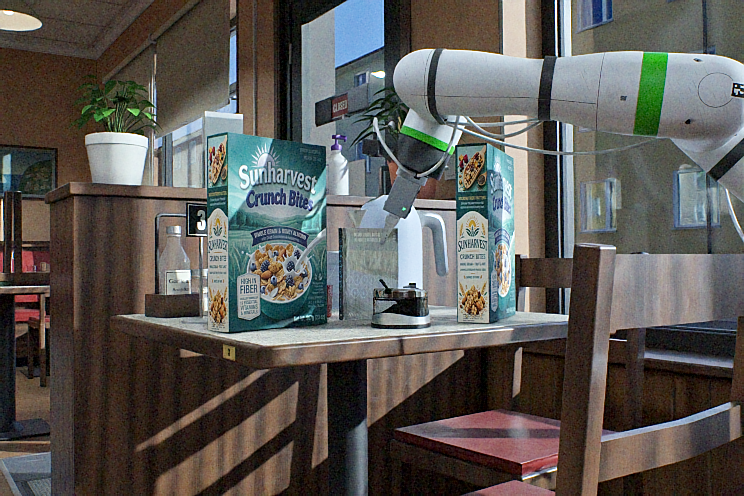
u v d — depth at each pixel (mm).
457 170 1226
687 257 792
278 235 1152
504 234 1311
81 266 1633
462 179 1223
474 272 1212
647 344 2013
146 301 1432
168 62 4919
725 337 1823
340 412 1355
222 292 1091
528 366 2168
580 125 1115
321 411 1963
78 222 1631
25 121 6479
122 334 1680
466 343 1102
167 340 1190
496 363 2281
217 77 4160
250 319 1109
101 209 1660
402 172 1317
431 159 1289
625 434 768
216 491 1796
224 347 995
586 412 705
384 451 2073
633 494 1600
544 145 2336
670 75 1026
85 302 1636
